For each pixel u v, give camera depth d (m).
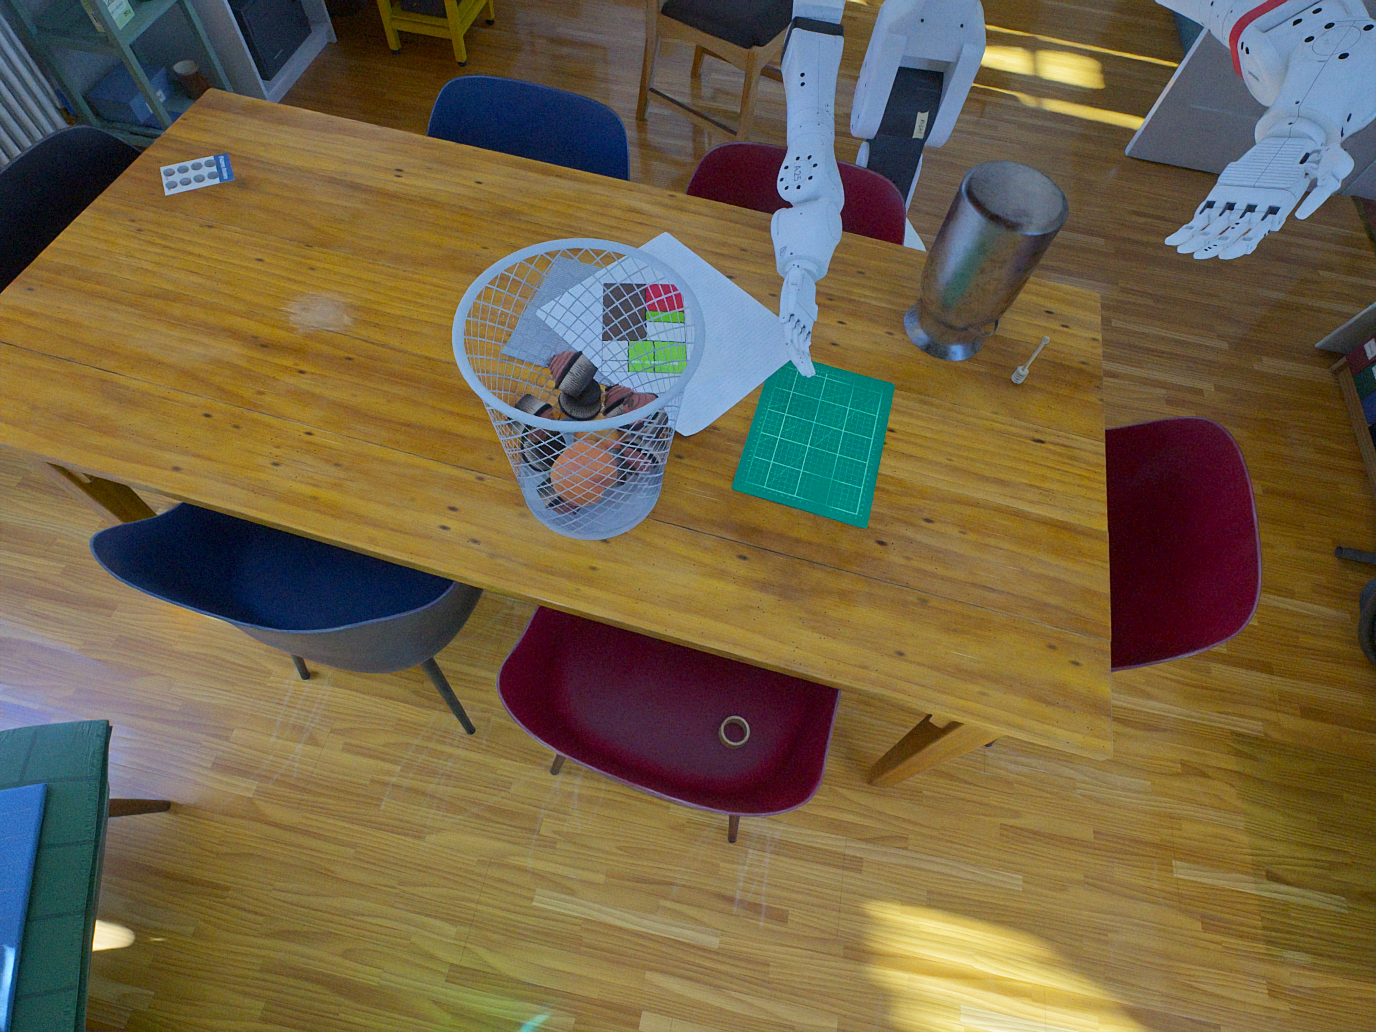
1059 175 2.828
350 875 1.528
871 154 1.573
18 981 1.088
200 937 1.457
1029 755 1.733
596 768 0.910
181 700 1.680
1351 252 2.713
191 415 1.168
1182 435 1.303
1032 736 0.998
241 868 1.521
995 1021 1.466
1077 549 1.143
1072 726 1.005
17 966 1.085
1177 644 1.154
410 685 1.730
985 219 1.069
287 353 1.240
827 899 1.559
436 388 1.222
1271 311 2.528
